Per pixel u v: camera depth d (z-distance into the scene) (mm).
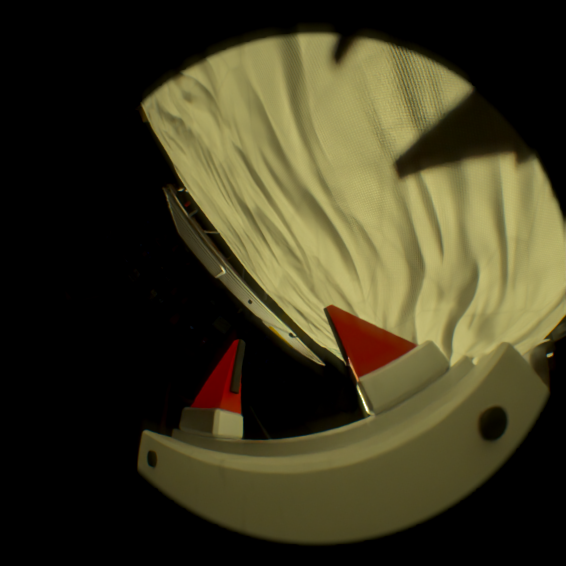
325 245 99
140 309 1131
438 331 94
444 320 82
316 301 175
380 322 134
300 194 75
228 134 52
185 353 1673
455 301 66
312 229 93
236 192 98
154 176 967
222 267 450
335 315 62
